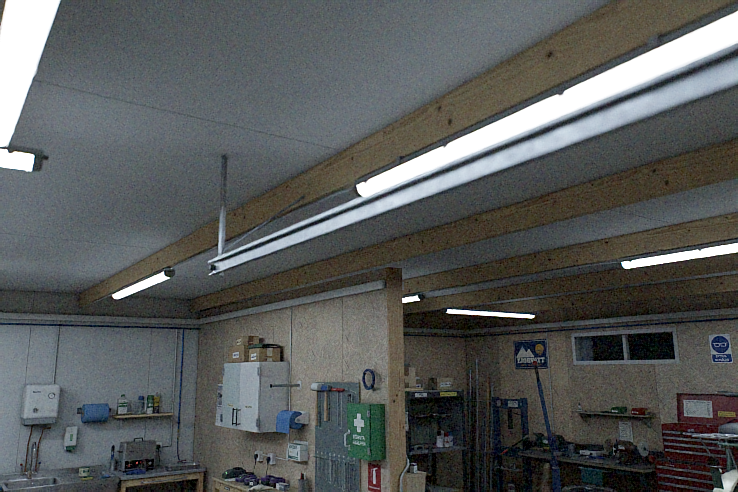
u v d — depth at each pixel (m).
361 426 4.251
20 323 6.384
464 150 1.899
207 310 7.287
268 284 5.719
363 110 2.122
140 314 7.103
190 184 2.934
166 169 2.717
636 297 6.612
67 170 2.724
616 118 1.031
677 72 0.946
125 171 2.741
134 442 6.575
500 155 1.240
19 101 1.553
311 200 2.687
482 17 1.577
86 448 6.581
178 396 7.191
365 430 4.209
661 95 0.971
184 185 2.949
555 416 8.291
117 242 4.204
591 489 5.269
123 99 2.028
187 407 7.228
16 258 4.738
